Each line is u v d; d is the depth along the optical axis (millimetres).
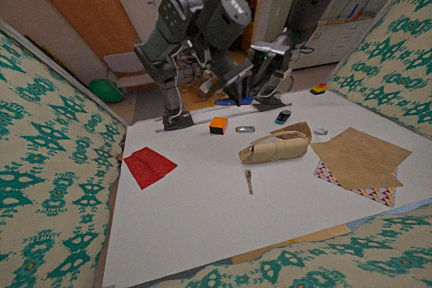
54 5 1706
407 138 603
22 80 384
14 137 315
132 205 504
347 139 626
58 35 1901
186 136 733
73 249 343
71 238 347
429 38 506
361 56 709
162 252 402
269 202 471
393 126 657
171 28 249
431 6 486
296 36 279
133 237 434
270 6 2131
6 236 253
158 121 846
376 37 634
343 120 714
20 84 378
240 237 411
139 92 2936
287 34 280
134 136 769
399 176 494
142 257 398
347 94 833
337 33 2375
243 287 266
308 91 936
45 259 289
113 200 1338
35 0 1592
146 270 378
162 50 338
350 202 450
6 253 245
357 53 716
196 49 264
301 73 2899
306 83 2589
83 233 379
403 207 1093
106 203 504
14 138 314
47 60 451
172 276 933
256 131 713
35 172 337
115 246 422
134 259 397
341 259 264
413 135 612
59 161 387
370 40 654
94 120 595
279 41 286
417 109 603
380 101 705
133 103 2629
